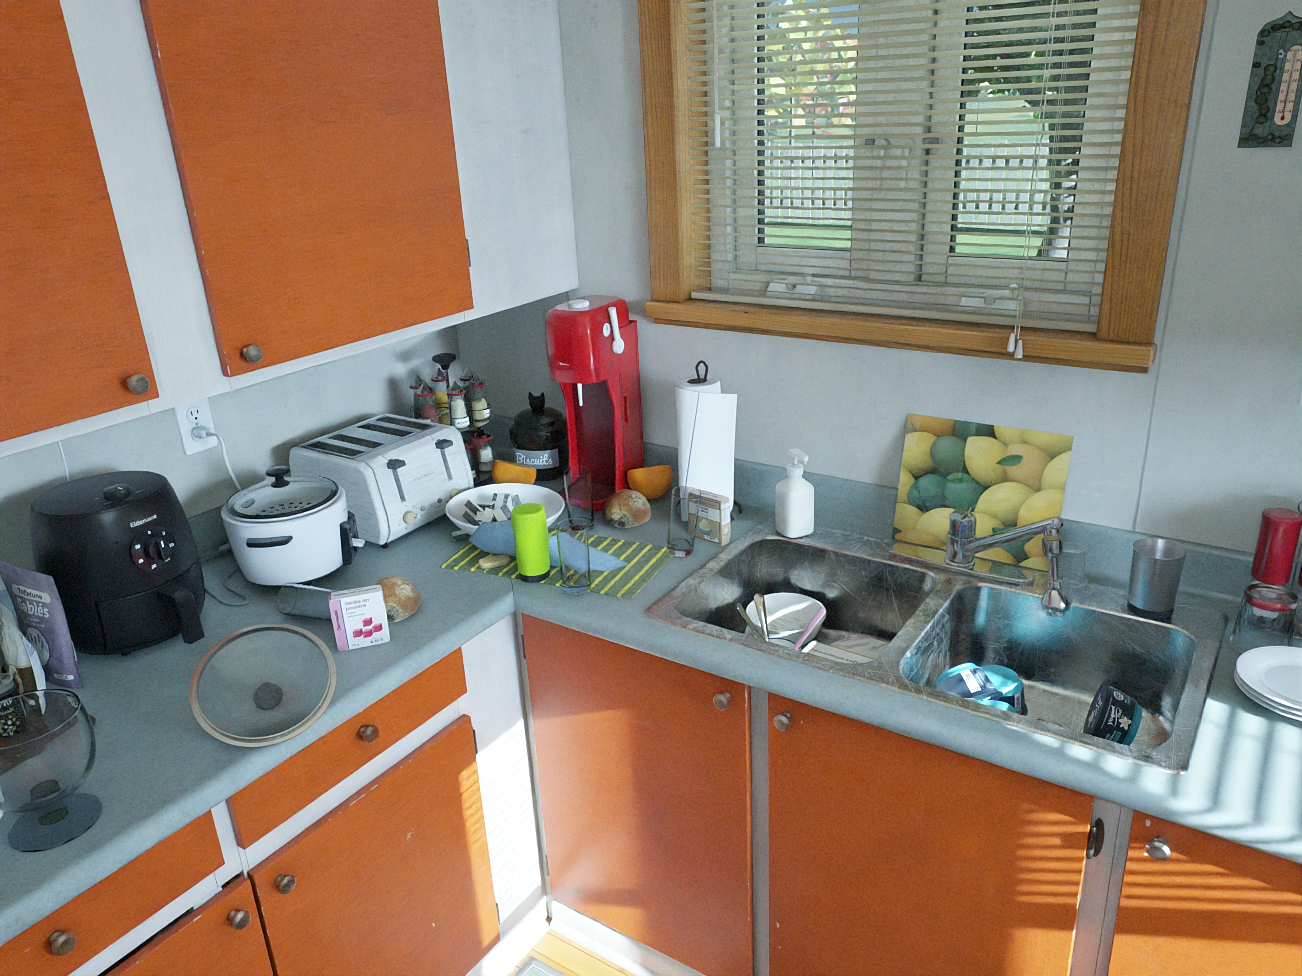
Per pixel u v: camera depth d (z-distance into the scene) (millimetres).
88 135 1293
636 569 1847
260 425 2065
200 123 1413
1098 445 1705
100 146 1326
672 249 2027
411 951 1782
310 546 1802
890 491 1938
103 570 1566
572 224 2161
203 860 1380
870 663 1519
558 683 1857
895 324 1800
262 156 1501
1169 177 1497
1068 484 1756
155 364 1439
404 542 2015
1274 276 1482
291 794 1488
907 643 1568
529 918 2100
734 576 1896
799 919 1709
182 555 1659
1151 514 1695
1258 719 1357
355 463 1928
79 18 1279
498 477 2179
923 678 1625
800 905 1696
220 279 1479
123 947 1324
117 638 1612
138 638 1626
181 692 1537
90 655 1655
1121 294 1588
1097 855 1364
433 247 1814
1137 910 1339
